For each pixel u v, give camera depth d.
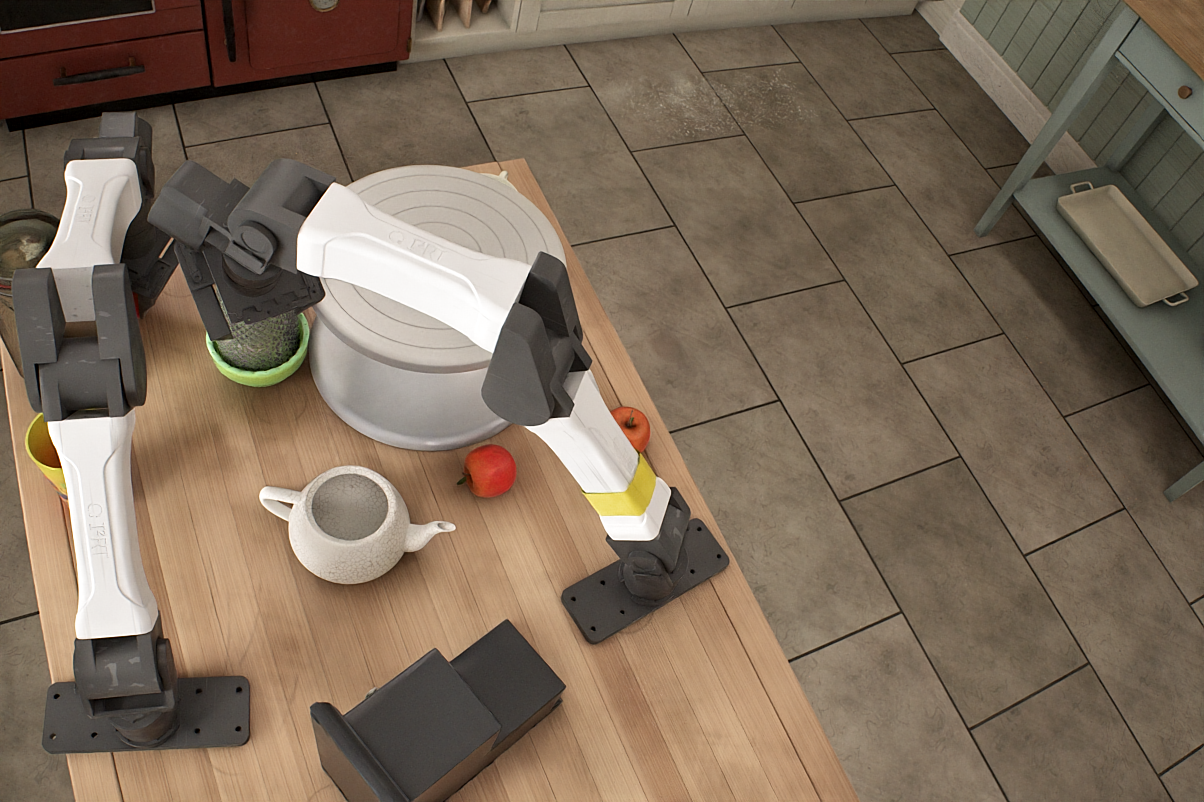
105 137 0.963
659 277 2.602
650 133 2.916
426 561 1.072
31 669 1.742
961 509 2.388
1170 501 2.541
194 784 0.894
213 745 0.911
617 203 2.725
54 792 1.636
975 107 3.375
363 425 1.133
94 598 0.795
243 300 0.918
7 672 1.728
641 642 1.071
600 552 1.121
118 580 0.801
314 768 0.928
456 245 0.788
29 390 0.755
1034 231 3.059
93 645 0.802
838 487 2.349
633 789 0.980
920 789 1.970
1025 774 2.030
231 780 0.904
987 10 3.343
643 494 0.945
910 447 2.462
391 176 1.129
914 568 2.266
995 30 3.337
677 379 2.429
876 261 2.813
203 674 0.954
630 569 1.063
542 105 2.889
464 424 1.158
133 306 0.790
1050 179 2.865
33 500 1.012
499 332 0.776
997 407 2.600
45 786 1.638
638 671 1.052
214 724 0.920
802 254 2.763
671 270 2.625
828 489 2.341
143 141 0.940
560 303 0.808
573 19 2.907
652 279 2.593
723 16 3.252
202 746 0.910
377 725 0.762
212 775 0.903
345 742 0.729
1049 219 2.753
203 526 1.039
